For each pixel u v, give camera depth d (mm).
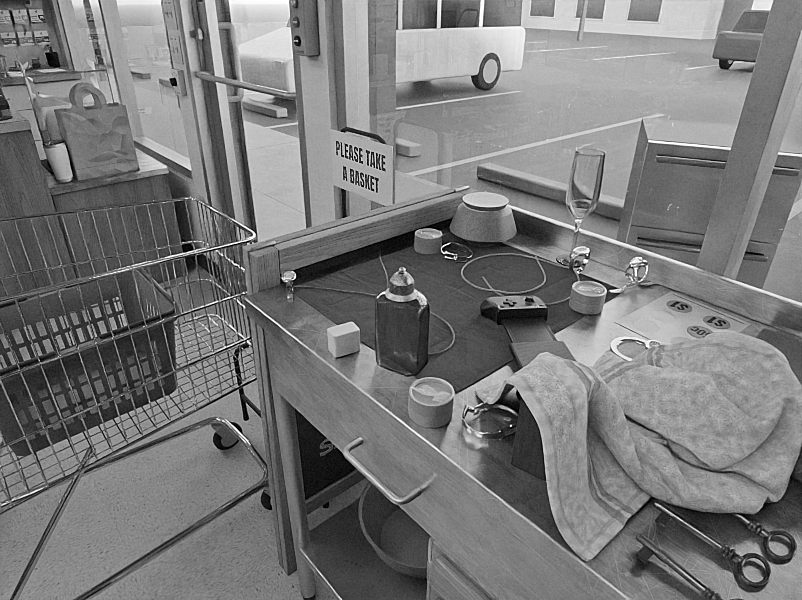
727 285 886
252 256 911
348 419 776
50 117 2412
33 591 1356
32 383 1037
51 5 3772
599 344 806
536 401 514
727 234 926
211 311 2600
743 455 549
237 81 2035
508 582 602
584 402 514
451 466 603
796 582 472
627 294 945
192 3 2213
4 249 2280
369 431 739
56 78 3478
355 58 1578
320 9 1524
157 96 2907
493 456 607
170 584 1385
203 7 2192
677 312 890
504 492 562
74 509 1583
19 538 1491
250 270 942
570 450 513
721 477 545
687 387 576
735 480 540
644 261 923
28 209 2285
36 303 1231
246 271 952
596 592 488
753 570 483
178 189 2917
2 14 3604
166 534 1516
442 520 667
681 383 581
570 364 546
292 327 839
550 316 873
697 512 540
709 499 515
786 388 575
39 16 3744
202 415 1954
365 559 1212
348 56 1560
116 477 1694
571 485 519
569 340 815
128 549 1471
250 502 1619
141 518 1561
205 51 2303
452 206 1192
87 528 1527
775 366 589
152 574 1408
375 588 1151
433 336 819
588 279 992
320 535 1265
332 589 1149
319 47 1583
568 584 524
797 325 824
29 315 1228
